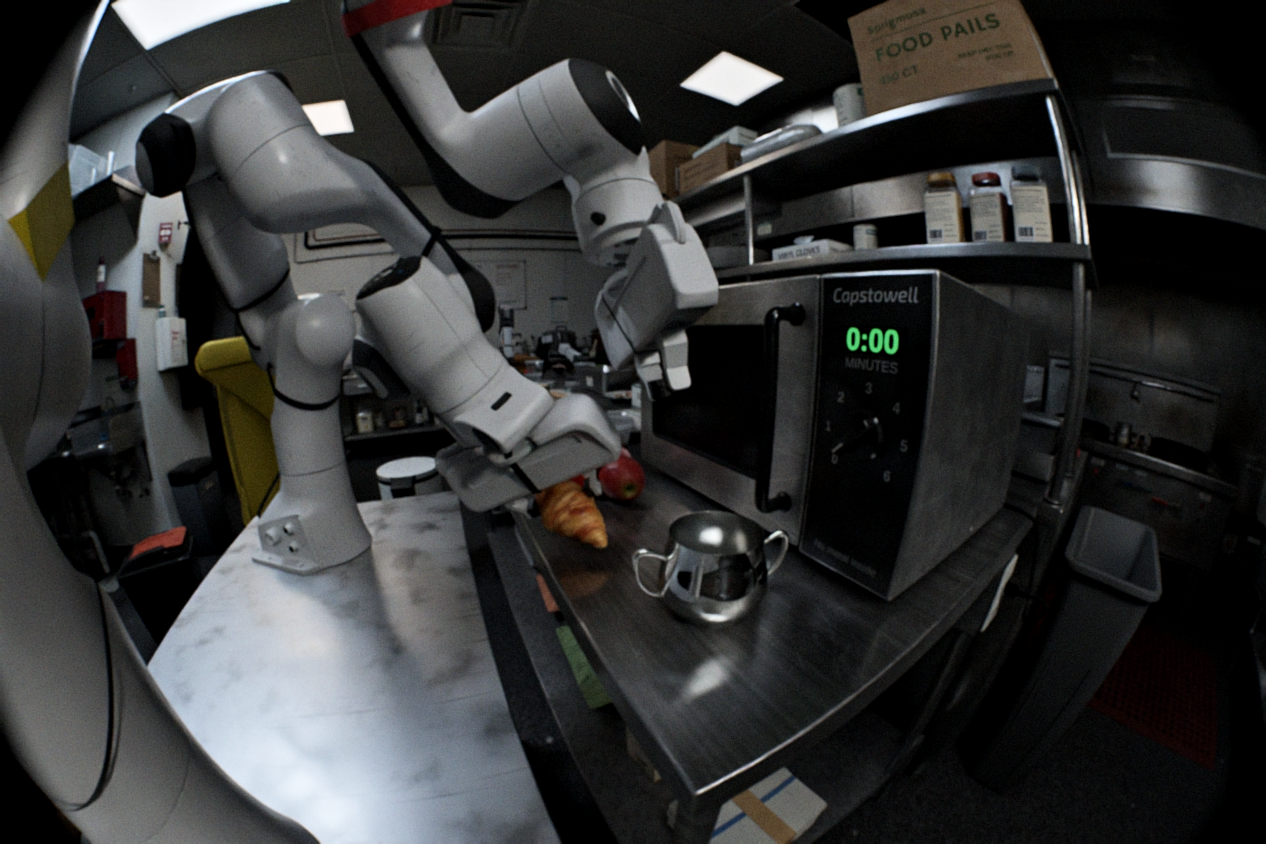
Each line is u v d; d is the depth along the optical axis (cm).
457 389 33.6
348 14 13.7
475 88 225.1
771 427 39.8
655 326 30.9
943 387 28.2
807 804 53.0
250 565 44.9
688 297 26.5
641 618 35.4
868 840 61.3
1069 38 56.8
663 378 34.3
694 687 27.0
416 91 21.4
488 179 28.1
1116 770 38.2
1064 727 47.2
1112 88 52.6
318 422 46.8
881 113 65.5
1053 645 55.1
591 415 40.3
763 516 47.7
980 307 30.2
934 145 68.9
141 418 128.2
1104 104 62.6
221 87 17.4
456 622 41.2
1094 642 45.3
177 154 16.3
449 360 32.1
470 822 18.9
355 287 395.4
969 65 42.4
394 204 33.7
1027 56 30.3
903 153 78.1
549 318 513.0
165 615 88.0
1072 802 40.3
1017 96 37.4
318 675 29.3
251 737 19.4
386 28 15.8
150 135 12.6
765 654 30.0
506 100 24.4
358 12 13.7
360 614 40.0
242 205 22.7
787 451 43.1
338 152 27.2
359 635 36.4
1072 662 49.6
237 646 29.1
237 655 27.8
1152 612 89.0
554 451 42.1
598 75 23.5
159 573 86.3
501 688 32.4
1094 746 52.6
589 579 41.6
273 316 40.5
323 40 119.6
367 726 25.2
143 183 15.5
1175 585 93.7
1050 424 63.4
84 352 7.3
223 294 33.8
